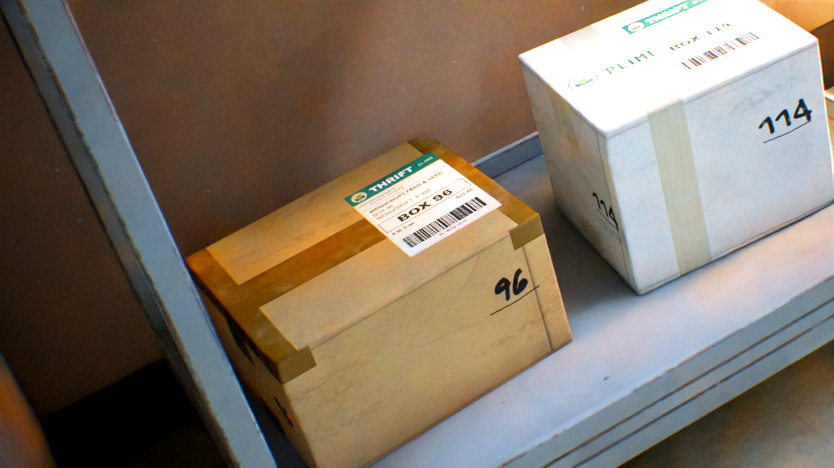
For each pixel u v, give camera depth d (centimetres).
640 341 135.7
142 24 145.8
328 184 140.9
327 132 162.0
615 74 138.7
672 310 138.4
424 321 126.3
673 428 131.0
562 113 139.4
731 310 136.5
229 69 152.7
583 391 131.7
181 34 148.3
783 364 135.0
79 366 158.7
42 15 86.1
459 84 168.1
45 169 147.1
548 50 145.4
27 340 154.1
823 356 154.4
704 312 137.1
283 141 159.6
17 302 151.7
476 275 127.6
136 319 159.8
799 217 145.4
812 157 142.3
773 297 136.7
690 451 147.1
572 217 152.4
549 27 171.1
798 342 134.7
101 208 140.3
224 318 130.9
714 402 132.3
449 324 128.1
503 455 127.0
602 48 143.5
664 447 148.4
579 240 151.2
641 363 133.1
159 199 155.0
